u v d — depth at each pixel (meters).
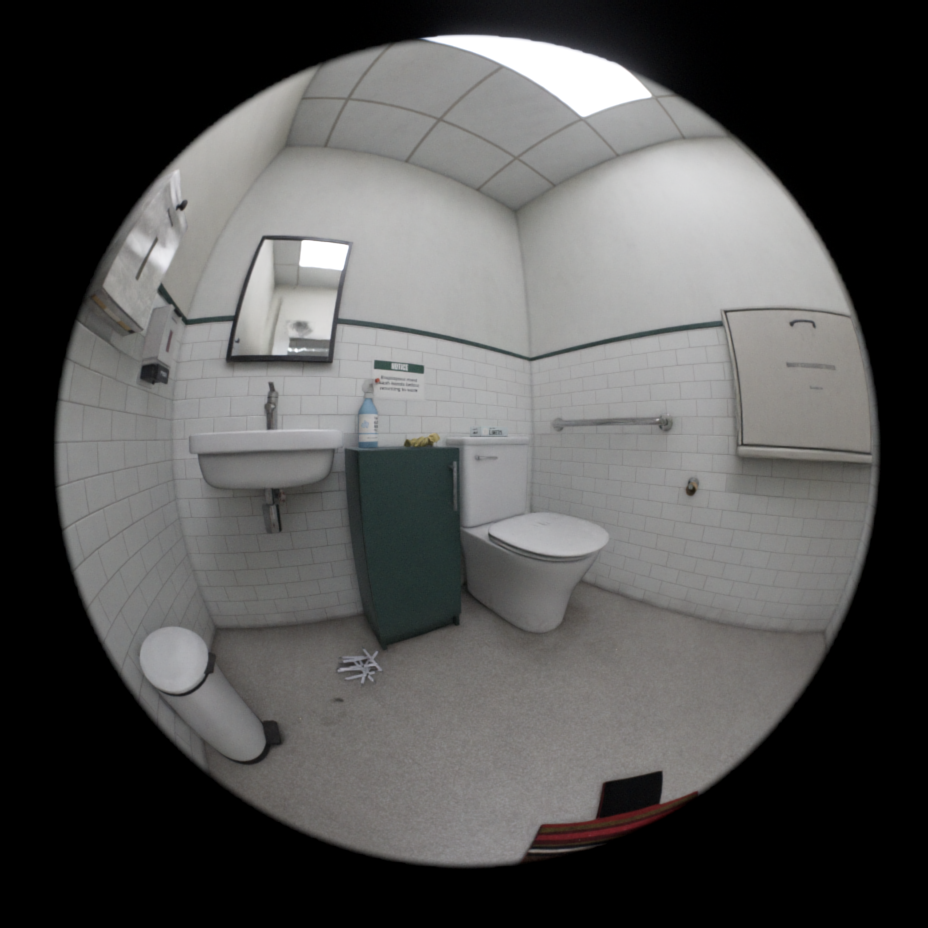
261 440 0.488
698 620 0.674
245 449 0.464
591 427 1.257
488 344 1.384
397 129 0.616
